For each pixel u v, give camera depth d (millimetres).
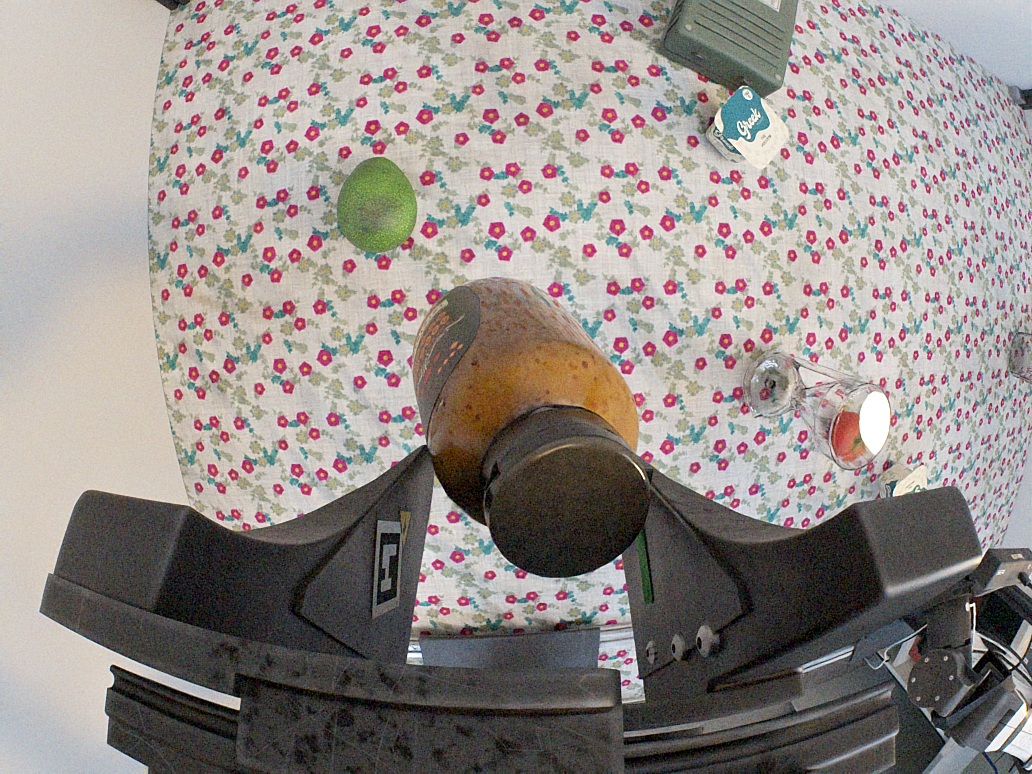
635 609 120
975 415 476
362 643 86
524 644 488
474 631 513
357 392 445
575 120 392
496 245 418
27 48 146
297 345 433
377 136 390
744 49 319
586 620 514
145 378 405
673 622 89
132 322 382
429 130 391
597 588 503
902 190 404
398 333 433
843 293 433
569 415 97
